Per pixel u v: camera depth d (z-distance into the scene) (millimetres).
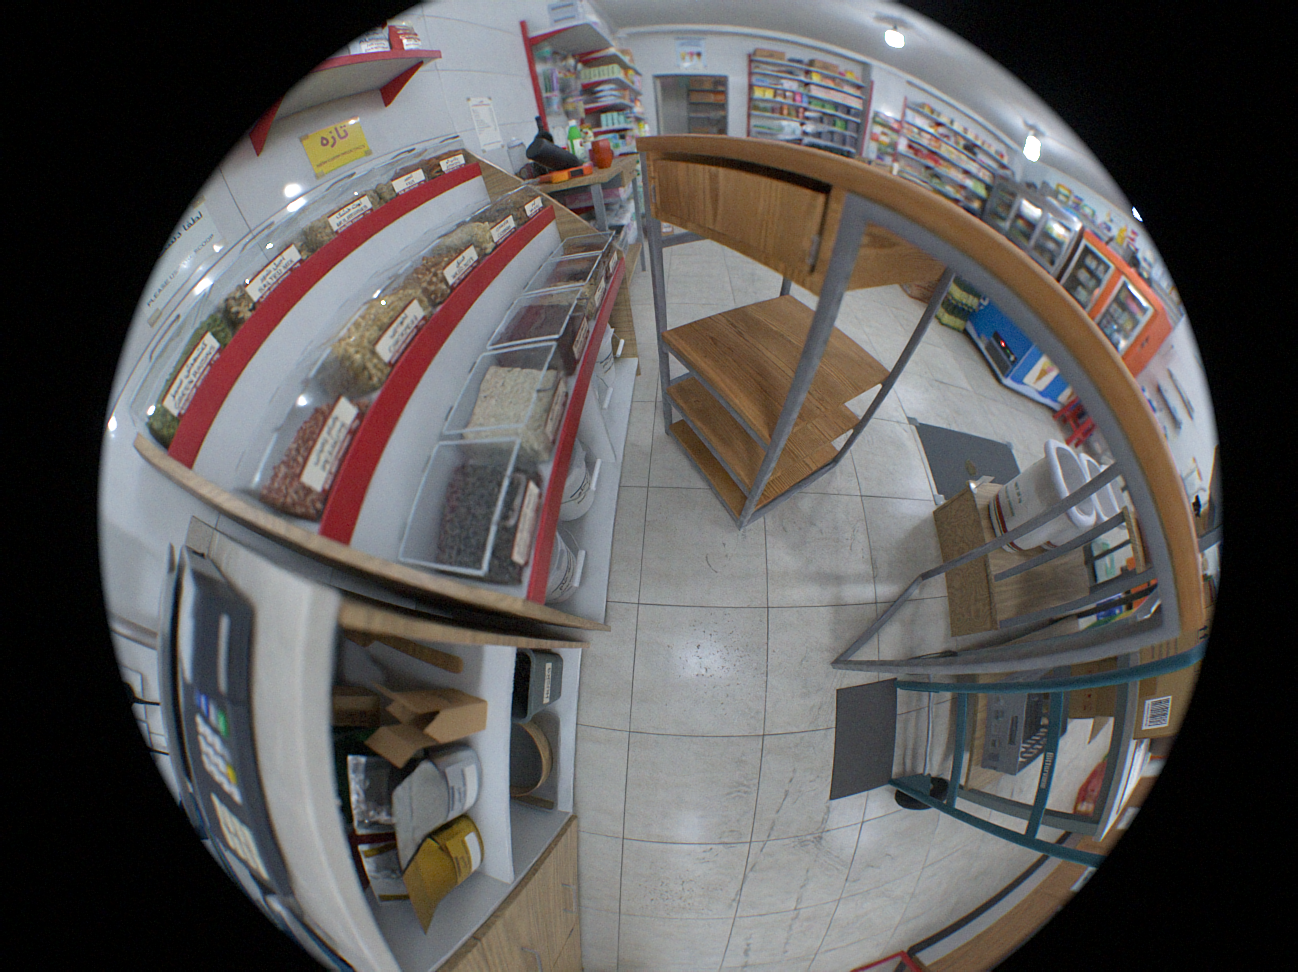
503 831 329
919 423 1182
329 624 131
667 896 536
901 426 1181
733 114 2107
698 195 339
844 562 969
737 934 416
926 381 1302
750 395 660
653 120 2329
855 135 1777
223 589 86
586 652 914
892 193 139
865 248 260
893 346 1418
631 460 1172
